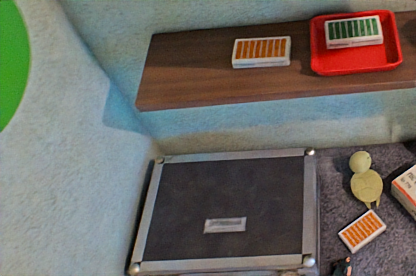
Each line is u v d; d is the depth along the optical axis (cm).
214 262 93.9
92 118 90.2
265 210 100.0
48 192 75.4
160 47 87.0
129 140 104.5
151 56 85.8
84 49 89.6
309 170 105.0
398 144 124.2
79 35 88.3
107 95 96.7
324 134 120.3
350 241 107.5
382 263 105.8
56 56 80.6
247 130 116.9
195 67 83.4
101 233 89.8
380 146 124.2
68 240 79.4
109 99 97.3
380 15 85.6
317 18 85.3
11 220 66.8
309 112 112.5
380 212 113.1
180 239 97.4
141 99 79.8
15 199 67.9
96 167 90.1
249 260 93.7
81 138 86.0
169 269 93.7
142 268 94.2
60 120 80.2
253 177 105.0
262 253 94.5
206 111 109.8
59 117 80.0
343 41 81.9
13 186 67.7
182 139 118.4
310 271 96.2
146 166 112.0
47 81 77.6
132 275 94.3
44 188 74.5
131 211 102.5
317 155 123.9
